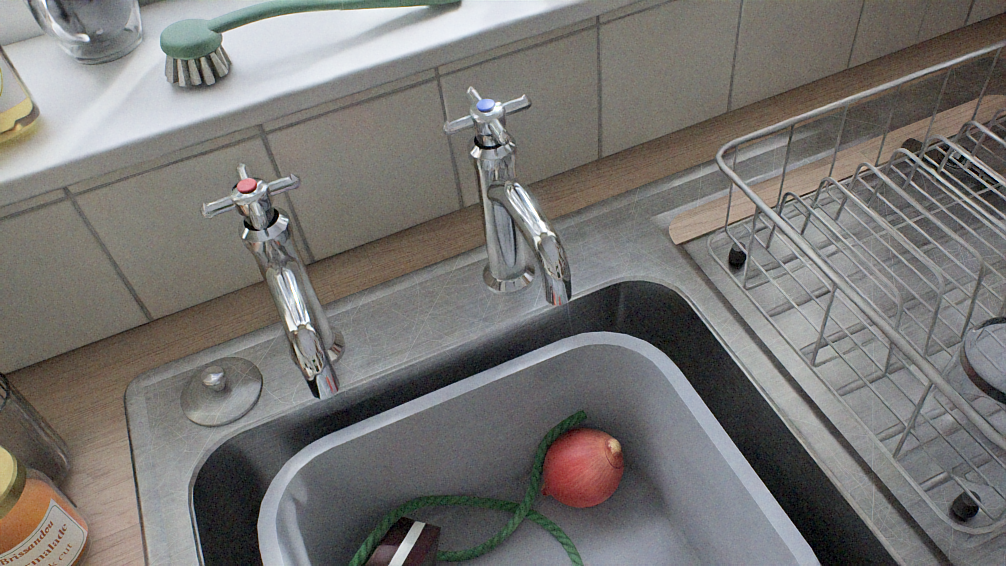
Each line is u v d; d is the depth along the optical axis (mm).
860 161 803
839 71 899
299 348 540
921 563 537
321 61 657
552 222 781
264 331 723
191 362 708
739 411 680
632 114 817
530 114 764
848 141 821
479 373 700
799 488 629
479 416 713
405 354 693
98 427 676
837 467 587
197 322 743
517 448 761
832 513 596
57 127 630
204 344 725
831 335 670
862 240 713
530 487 759
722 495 645
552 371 716
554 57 732
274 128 667
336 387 566
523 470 786
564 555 737
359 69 646
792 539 578
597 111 796
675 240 756
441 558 737
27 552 544
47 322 703
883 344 639
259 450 681
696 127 862
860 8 847
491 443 742
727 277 725
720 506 654
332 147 701
